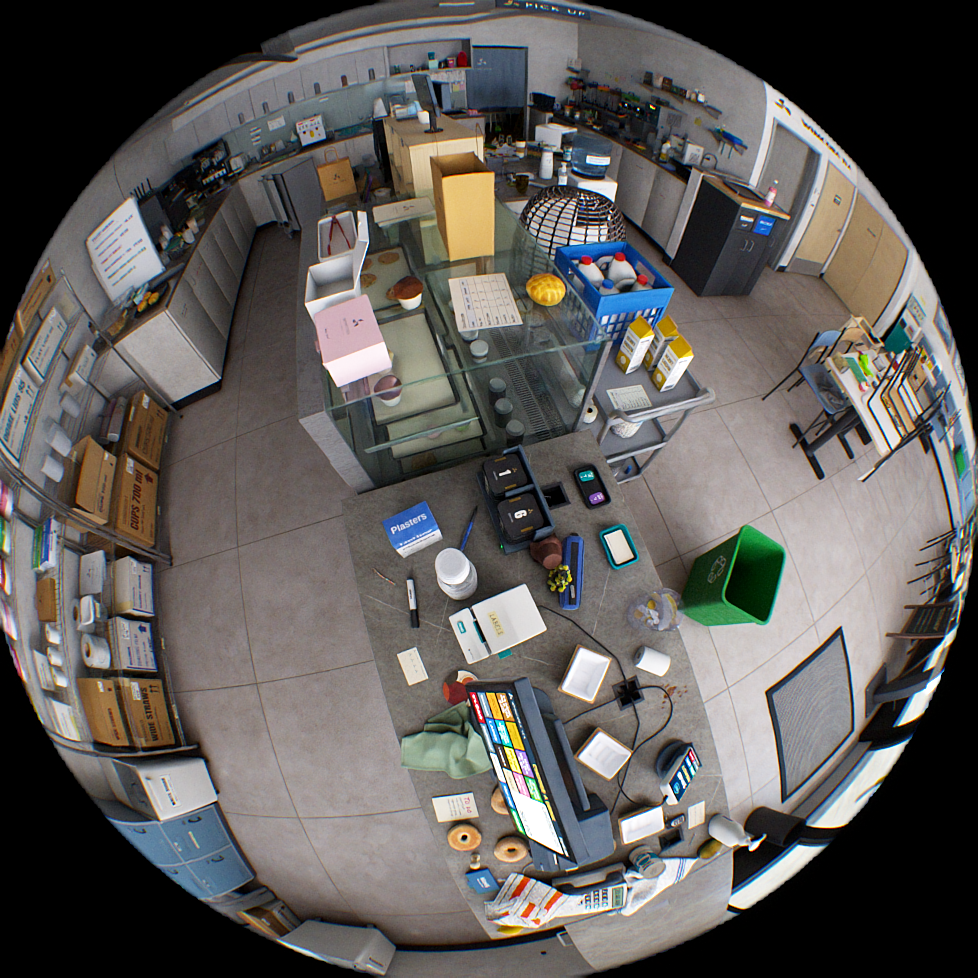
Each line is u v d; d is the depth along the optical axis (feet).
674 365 3.704
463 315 2.667
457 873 2.079
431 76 8.832
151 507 5.985
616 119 9.623
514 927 1.652
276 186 8.503
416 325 3.562
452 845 2.155
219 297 7.916
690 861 1.859
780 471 6.746
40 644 2.311
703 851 1.869
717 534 6.260
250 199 9.919
